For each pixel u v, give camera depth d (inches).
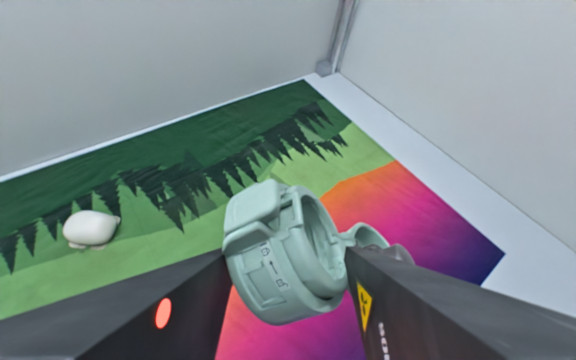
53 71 16.50
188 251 17.16
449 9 20.07
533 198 21.14
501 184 22.70
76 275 15.58
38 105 17.33
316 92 29.59
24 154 18.98
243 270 3.78
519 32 17.39
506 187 22.47
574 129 17.30
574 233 19.90
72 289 15.11
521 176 21.14
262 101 27.55
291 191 4.30
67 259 16.05
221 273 3.74
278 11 23.08
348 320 15.68
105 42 17.05
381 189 22.06
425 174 23.71
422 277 2.57
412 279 2.50
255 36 23.50
